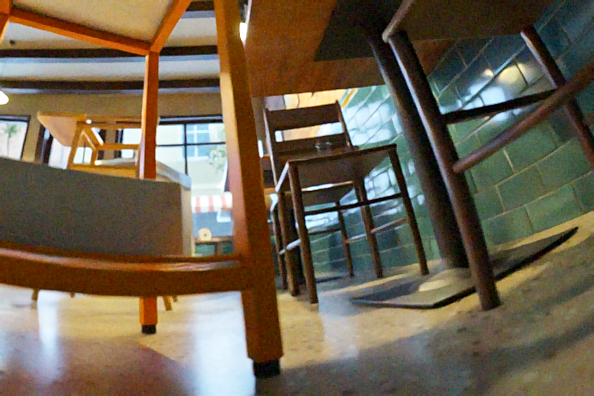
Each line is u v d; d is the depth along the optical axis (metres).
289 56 1.086
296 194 1.004
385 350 0.253
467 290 0.371
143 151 0.801
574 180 0.567
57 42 4.113
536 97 0.470
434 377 0.146
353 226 1.911
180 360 0.329
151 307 0.559
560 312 0.144
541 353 0.102
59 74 4.654
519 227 0.717
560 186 0.608
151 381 0.240
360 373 0.205
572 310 0.133
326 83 1.246
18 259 0.236
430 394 0.122
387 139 1.603
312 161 1.070
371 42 0.970
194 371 0.280
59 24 0.911
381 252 1.531
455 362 0.158
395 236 1.425
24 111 4.873
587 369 0.058
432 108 0.446
